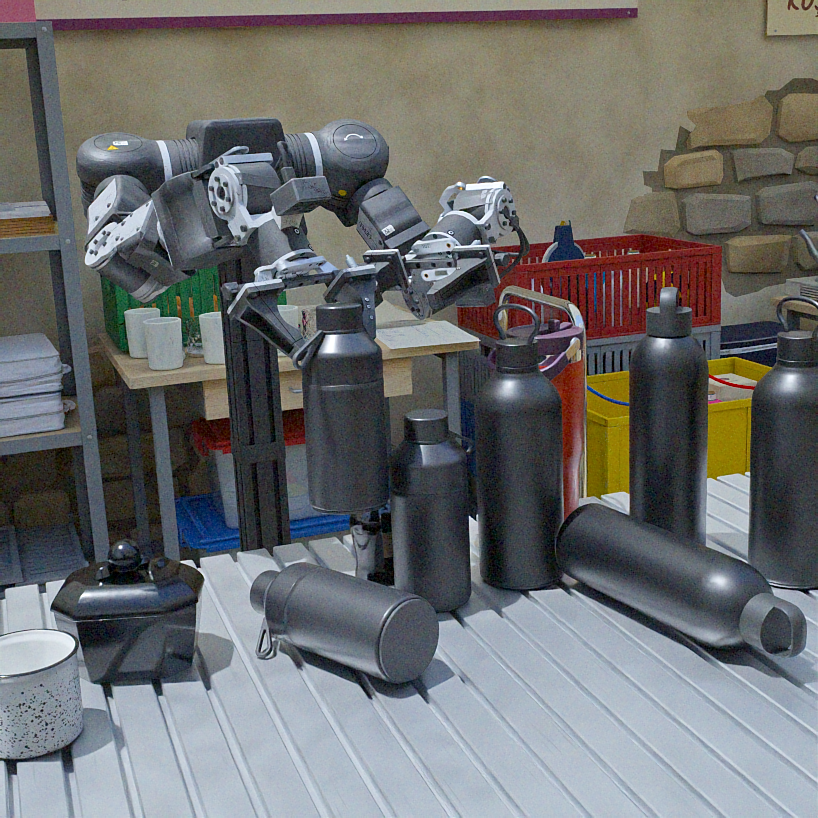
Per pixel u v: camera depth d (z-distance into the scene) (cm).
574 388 140.5
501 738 99.5
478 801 90.7
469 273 128.4
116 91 307.9
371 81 329.8
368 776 96.2
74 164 307.9
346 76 327.2
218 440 284.7
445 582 123.6
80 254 313.1
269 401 168.1
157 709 107.0
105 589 111.1
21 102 300.1
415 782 93.6
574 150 355.6
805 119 379.3
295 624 113.0
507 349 125.4
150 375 257.8
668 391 130.2
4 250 261.1
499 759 96.4
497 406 125.0
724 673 110.4
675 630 118.1
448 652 115.6
